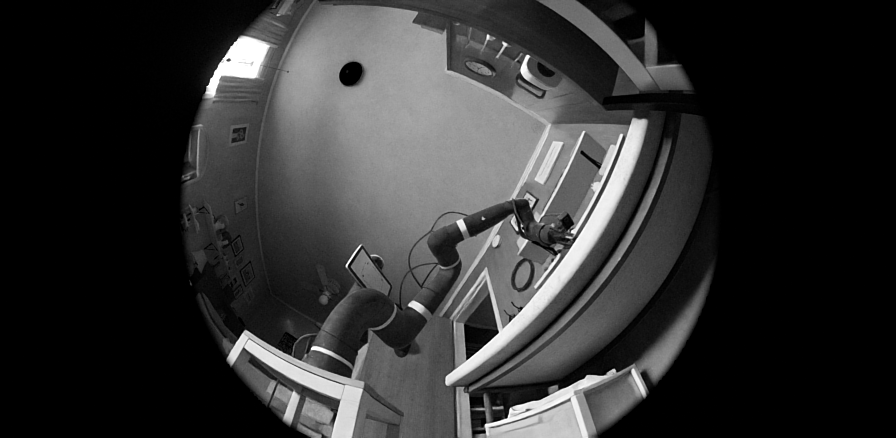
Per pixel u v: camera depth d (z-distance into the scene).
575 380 0.494
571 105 1.023
